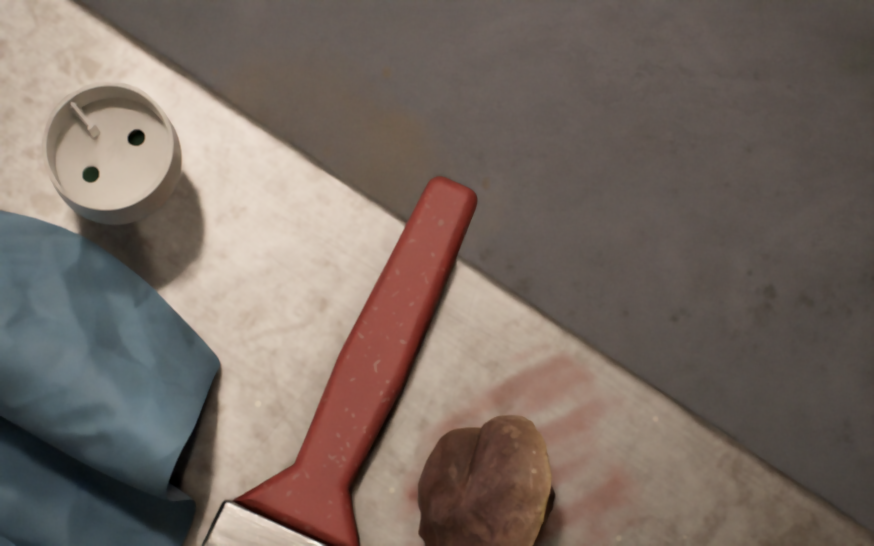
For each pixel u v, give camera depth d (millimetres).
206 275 853
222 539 820
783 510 838
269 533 821
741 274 1769
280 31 1803
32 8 871
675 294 1767
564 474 840
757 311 1764
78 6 871
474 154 1786
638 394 845
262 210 857
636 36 1801
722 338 1761
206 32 1802
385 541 836
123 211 799
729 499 839
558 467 841
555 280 1769
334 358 848
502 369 847
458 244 845
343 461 828
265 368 847
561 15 1804
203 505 839
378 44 1801
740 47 1800
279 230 856
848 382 1755
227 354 848
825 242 1773
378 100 1793
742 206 1778
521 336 849
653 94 1793
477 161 1785
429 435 843
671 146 1786
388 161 1785
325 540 824
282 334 849
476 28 1803
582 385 846
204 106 864
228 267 854
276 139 863
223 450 842
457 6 1806
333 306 851
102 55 868
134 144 817
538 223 1776
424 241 843
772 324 1763
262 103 1793
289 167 860
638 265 1770
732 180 1782
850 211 1777
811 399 1753
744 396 1753
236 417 844
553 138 1788
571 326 1762
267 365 847
